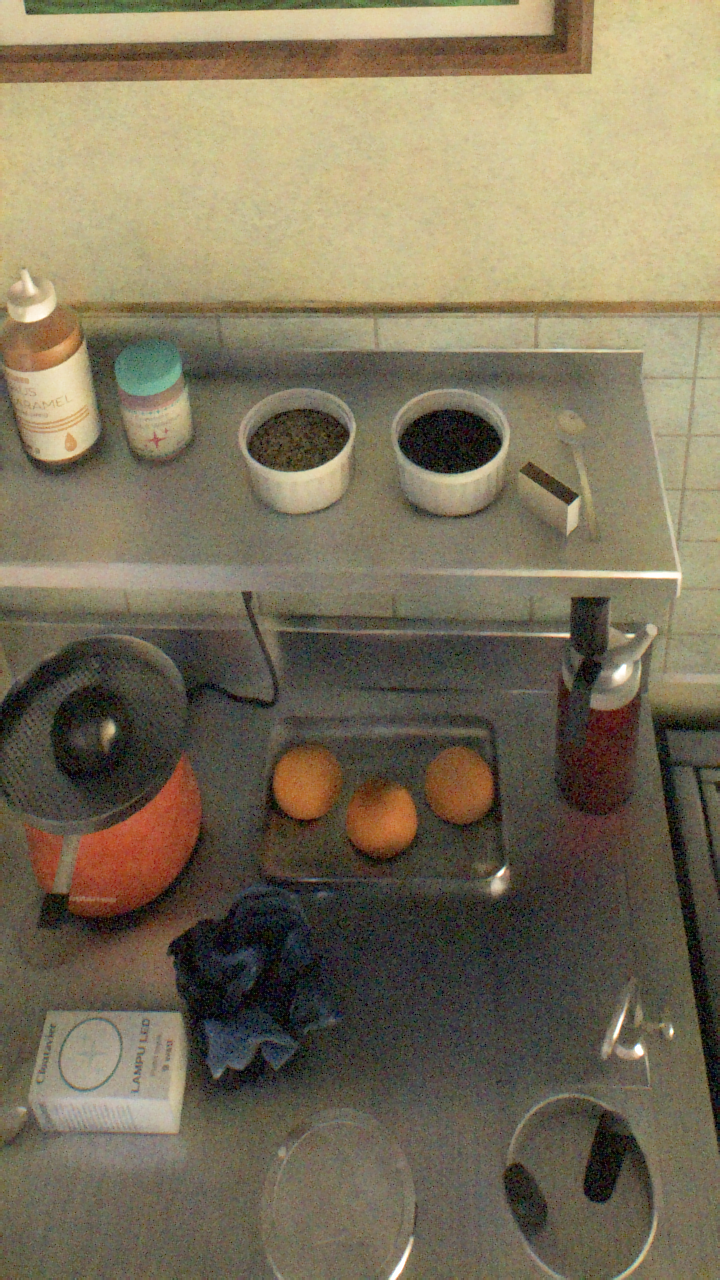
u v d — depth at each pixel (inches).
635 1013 39.15
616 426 41.49
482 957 42.76
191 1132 38.59
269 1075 39.89
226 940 43.42
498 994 41.70
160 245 42.63
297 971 42.08
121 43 38.54
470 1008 41.36
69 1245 36.18
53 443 40.13
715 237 41.07
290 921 43.35
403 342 43.94
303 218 41.70
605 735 44.30
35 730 44.62
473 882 45.04
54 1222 36.68
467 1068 39.80
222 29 38.11
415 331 43.66
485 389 43.42
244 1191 37.18
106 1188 37.38
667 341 43.19
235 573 37.13
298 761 48.01
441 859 45.80
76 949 43.61
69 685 46.21
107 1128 38.47
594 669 43.39
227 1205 36.89
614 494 38.86
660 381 44.11
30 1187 37.48
